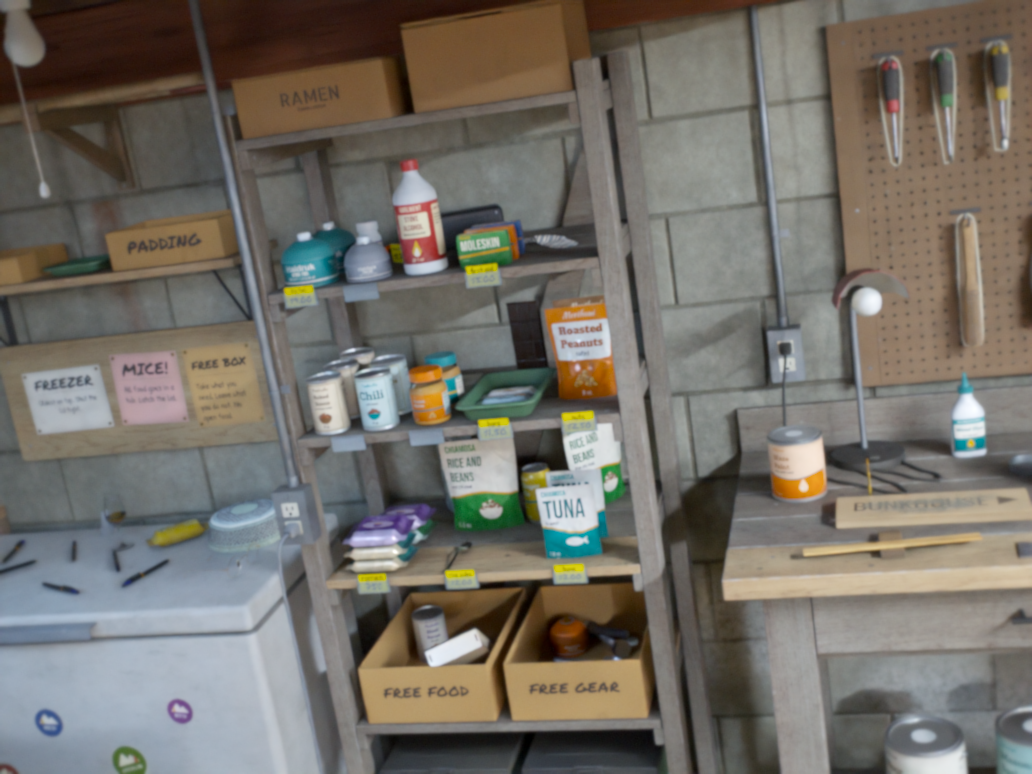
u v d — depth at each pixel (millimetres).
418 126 2832
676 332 2835
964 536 2202
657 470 2938
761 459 2792
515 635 2877
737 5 2612
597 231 2321
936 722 2659
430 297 2939
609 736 2779
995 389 2694
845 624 2256
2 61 3006
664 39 2665
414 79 2339
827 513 2438
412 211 2417
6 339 3220
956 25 2510
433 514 2951
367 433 2543
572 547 2562
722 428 2876
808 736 2333
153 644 2638
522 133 2786
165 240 2796
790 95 2640
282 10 2824
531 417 2475
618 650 2835
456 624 3059
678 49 2664
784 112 2653
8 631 2672
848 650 2269
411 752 2841
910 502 2376
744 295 2779
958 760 2563
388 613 3209
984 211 2597
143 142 2987
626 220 2746
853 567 2187
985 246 2615
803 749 2342
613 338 2372
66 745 2764
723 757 3117
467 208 2727
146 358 3110
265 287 2502
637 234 2706
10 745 2799
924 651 2258
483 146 2819
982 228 2607
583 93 2257
